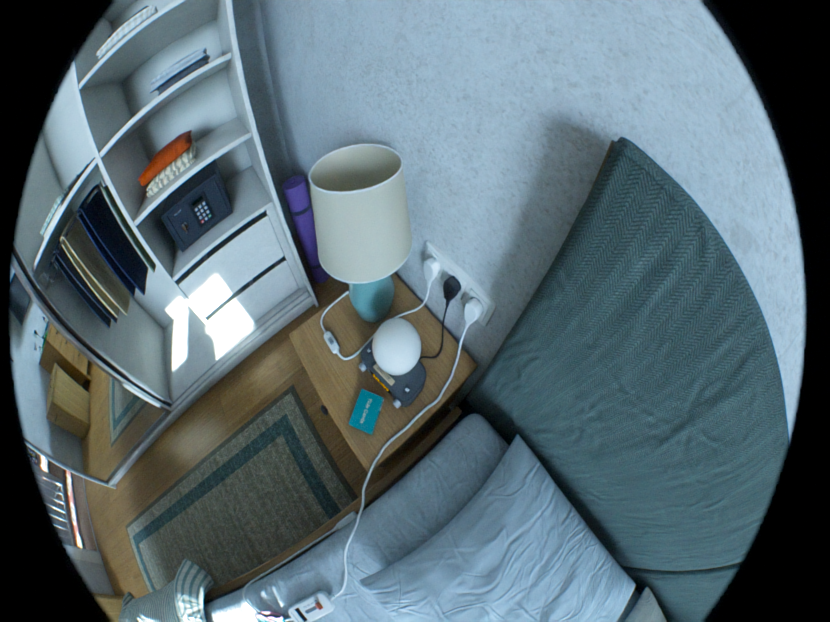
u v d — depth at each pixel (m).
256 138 0.600
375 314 0.654
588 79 0.145
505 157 0.302
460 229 0.468
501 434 0.592
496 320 0.514
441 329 0.697
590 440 0.303
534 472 0.394
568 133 0.207
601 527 0.342
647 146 0.130
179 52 0.372
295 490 0.870
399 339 0.482
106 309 0.476
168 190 0.500
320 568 0.354
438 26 0.233
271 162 1.220
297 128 0.913
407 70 0.333
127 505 0.508
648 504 0.199
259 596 0.282
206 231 0.803
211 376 1.022
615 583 0.200
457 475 0.476
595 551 0.267
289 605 0.286
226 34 0.335
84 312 0.347
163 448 0.827
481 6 0.170
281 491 0.859
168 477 0.749
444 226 0.504
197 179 0.701
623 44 0.083
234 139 0.619
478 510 0.369
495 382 0.499
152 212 0.596
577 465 0.354
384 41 0.318
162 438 0.856
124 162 0.351
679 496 0.134
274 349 1.220
